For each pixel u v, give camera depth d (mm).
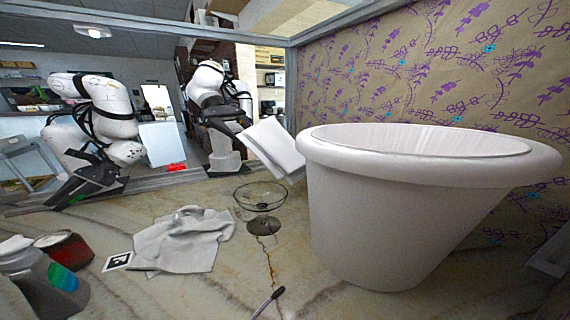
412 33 463
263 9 1456
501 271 362
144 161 2929
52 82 468
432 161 170
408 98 509
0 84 6453
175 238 442
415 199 203
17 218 546
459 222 219
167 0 3284
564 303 231
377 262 282
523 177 164
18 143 1262
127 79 7840
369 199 227
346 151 207
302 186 722
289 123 980
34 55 6506
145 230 469
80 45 5864
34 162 1645
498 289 328
